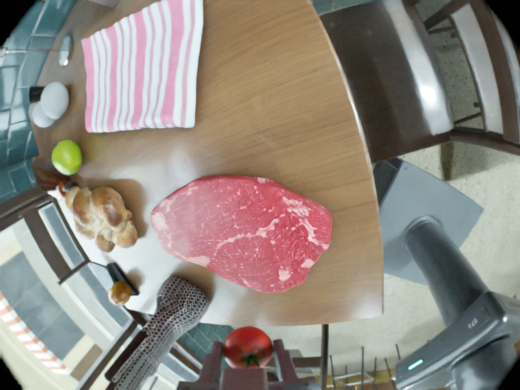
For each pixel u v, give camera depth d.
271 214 0.224
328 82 0.166
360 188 0.201
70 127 0.284
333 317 0.297
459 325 0.230
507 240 0.700
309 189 0.218
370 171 0.191
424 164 0.767
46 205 0.683
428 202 0.570
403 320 1.206
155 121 0.204
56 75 0.241
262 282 0.273
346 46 0.344
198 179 0.238
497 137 0.198
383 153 0.425
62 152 0.246
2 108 0.218
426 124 0.360
